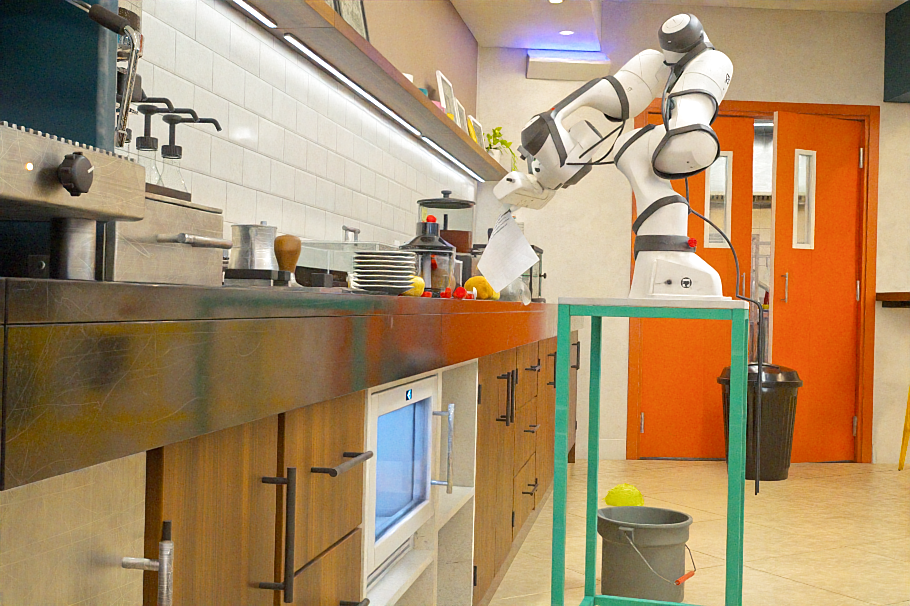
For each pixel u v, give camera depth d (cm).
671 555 320.2
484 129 625.9
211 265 132.8
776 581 354.9
